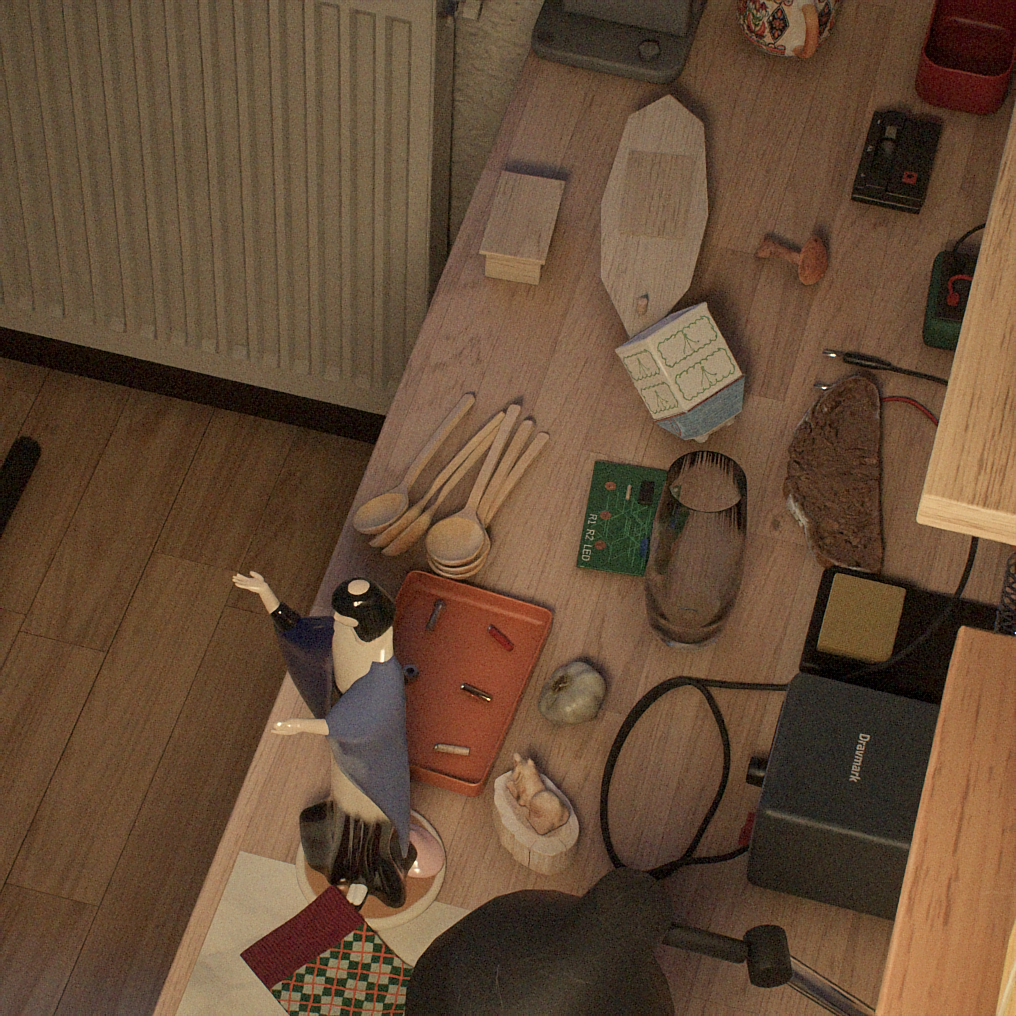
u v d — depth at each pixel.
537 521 2.169
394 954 1.932
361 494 2.179
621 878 1.426
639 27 2.481
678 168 2.342
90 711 3.018
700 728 2.059
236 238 2.941
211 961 1.930
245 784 2.017
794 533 2.171
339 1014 1.906
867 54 2.495
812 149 2.422
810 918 1.967
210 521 3.177
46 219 2.996
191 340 3.068
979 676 0.908
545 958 1.440
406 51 2.688
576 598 2.126
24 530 3.160
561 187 2.337
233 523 3.177
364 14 2.666
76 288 3.063
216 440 3.248
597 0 2.470
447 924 1.954
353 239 2.891
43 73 2.826
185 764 2.982
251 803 2.007
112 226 2.977
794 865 1.940
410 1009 1.488
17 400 3.273
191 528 3.170
